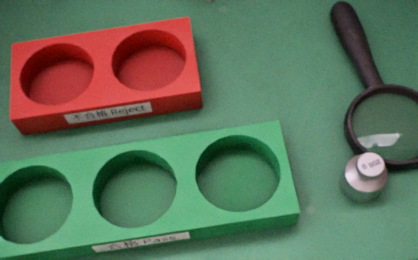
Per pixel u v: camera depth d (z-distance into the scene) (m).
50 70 0.503
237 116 0.474
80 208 0.414
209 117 0.475
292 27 0.511
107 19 0.531
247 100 0.480
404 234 0.418
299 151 0.455
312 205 0.434
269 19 0.517
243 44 0.507
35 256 0.409
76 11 0.538
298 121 0.467
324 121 0.466
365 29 0.504
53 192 0.449
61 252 0.409
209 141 0.431
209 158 0.451
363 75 0.469
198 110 0.479
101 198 0.443
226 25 0.517
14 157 0.471
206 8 0.528
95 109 0.456
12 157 0.471
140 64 0.499
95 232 0.404
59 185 0.451
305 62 0.493
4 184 0.433
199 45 0.510
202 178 0.445
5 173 0.431
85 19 0.533
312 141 0.458
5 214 0.443
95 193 0.428
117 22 0.528
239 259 0.419
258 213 0.402
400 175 0.440
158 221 0.405
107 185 0.448
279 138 0.428
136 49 0.503
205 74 0.495
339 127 0.462
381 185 0.412
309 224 0.427
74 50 0.491
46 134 0.479
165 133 0.471
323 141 0.458
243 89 0.485
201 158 0.433
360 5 0.517
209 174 0.446
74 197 0.418
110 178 0.451
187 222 0.403
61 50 0.494
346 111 0.468
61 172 0.428
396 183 0.437
